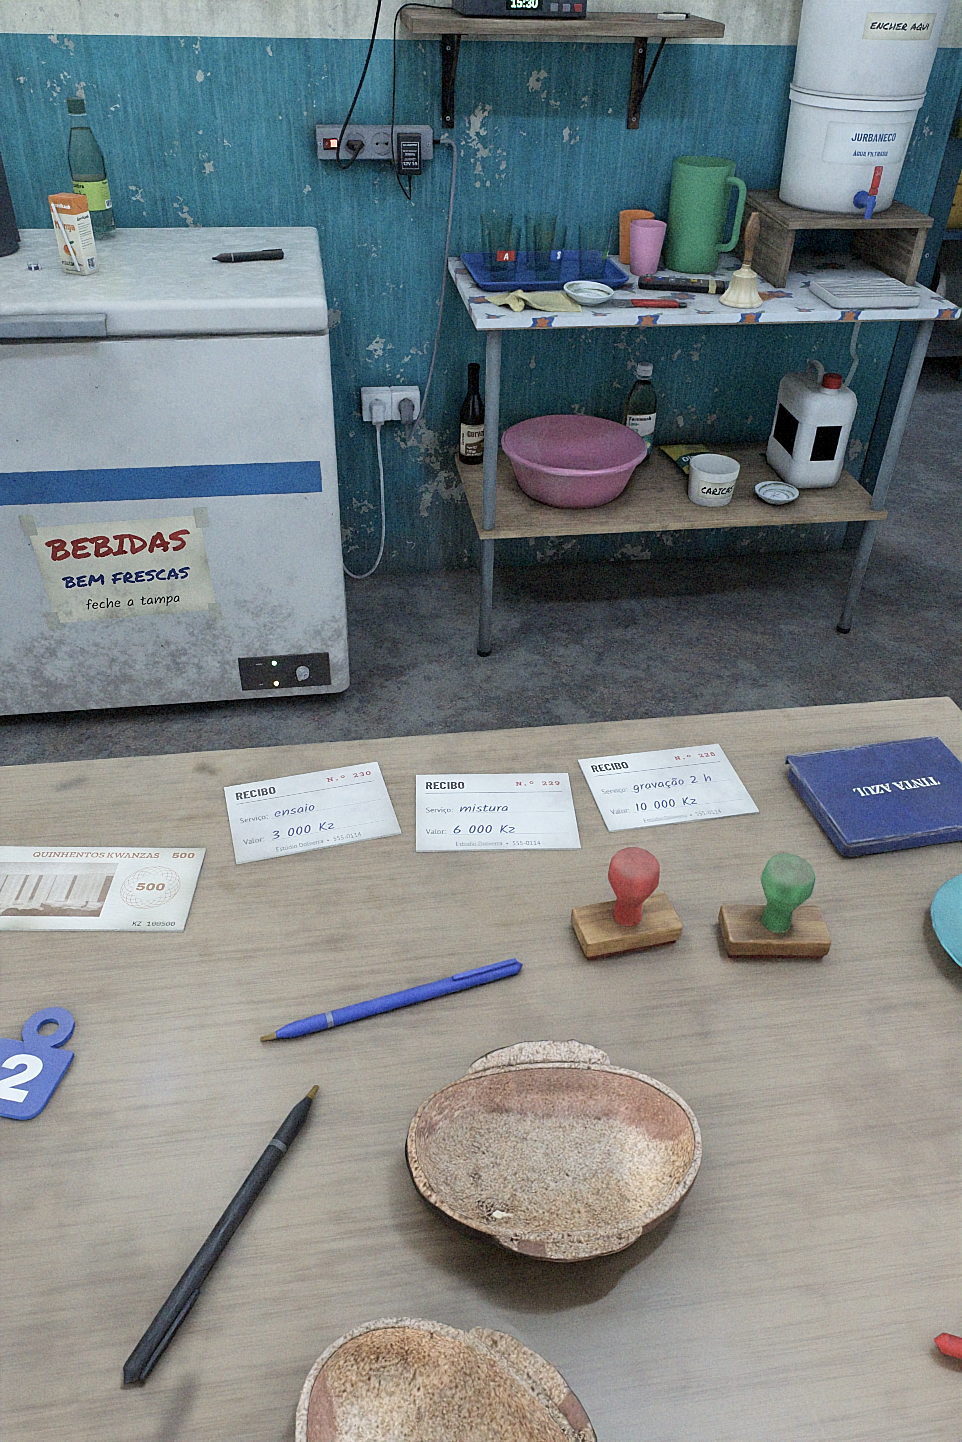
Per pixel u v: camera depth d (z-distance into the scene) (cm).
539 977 57.0
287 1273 44.3
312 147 211.0
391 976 56.8
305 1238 45.5
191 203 213.7
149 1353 41.1
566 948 58.6
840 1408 40.9
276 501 193.8
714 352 249.2
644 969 57.6
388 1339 40.2
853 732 74.9
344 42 201.3
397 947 58.4
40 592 197.5
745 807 68.0
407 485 257.6
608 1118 49.6
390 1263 44.8
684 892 62.2
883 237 224.5
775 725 75.3
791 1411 40.7
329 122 208.9
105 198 195.8
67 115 201.6
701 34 190.2
